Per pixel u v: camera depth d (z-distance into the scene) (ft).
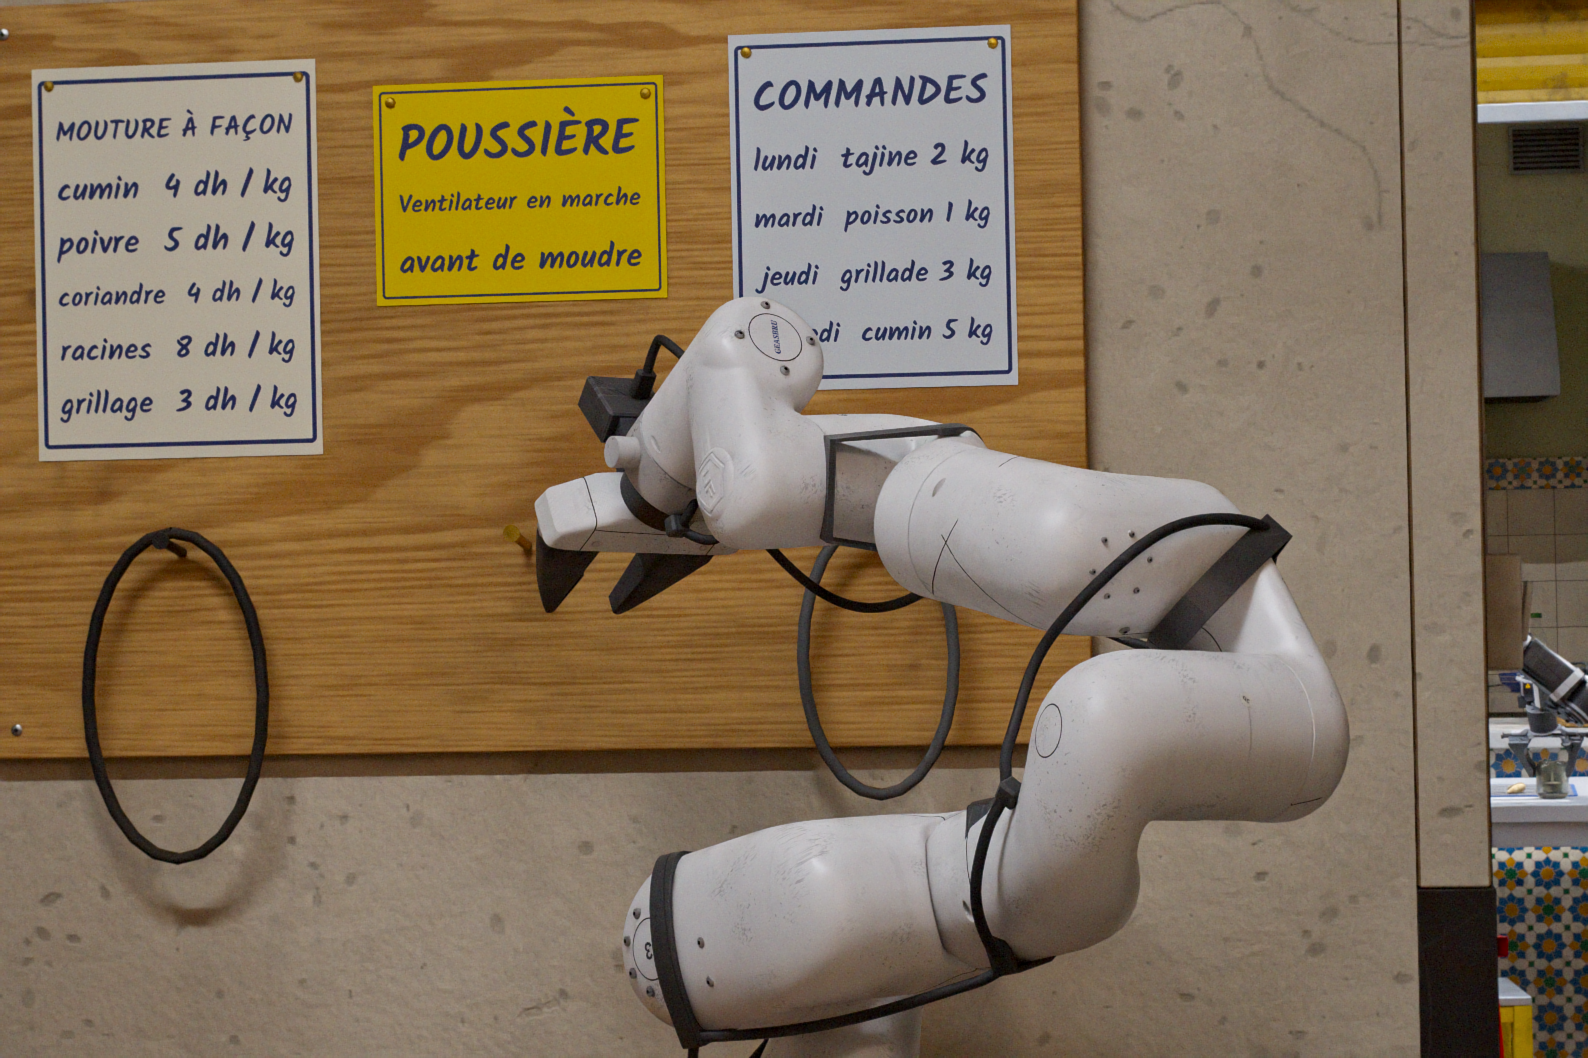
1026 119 8.039
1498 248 39.222
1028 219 8.038
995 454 6.312
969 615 8.049
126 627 8.288
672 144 8.137
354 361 8.225
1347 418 8.001
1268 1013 8.015
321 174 8.237
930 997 6.194
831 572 8.088
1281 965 8.012
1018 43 8.043
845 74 8.086
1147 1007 8.048
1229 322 8.034
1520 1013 22.956
